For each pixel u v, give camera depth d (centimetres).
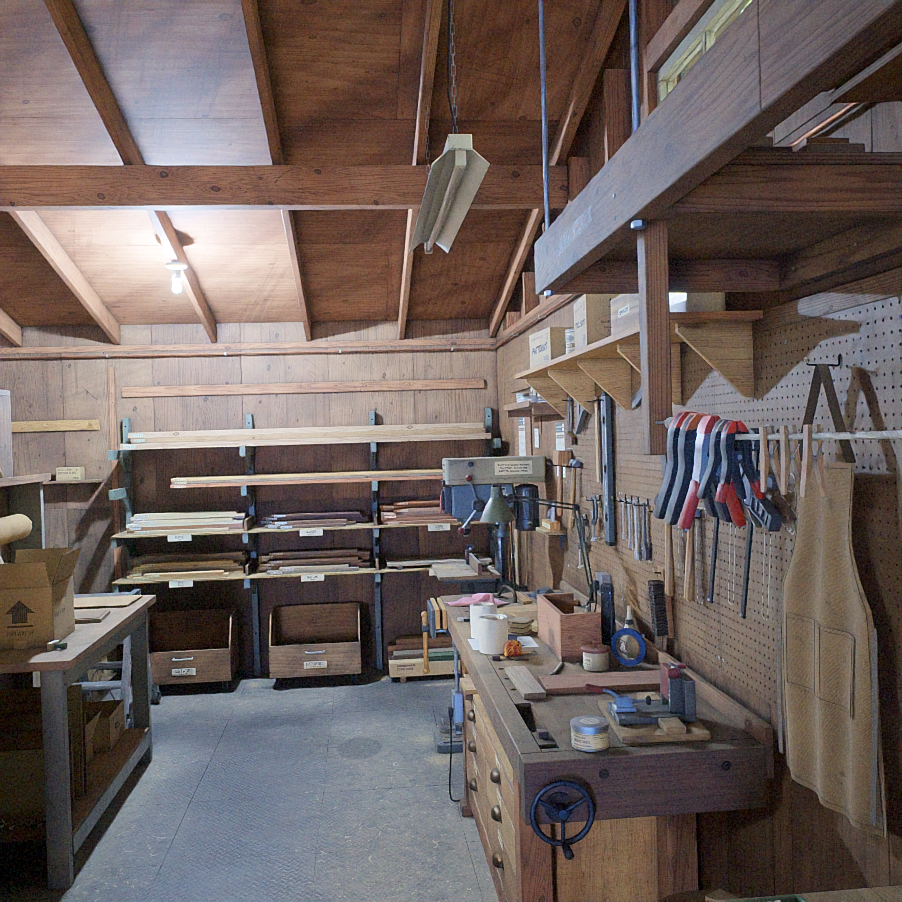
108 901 320.4
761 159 129.0
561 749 214.6
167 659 575.7
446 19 338.3
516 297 607.7
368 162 432.6
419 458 639.4
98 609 427.8
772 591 214.5
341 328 632.8
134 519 602.4
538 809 207.2
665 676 231.2
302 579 584.7
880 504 168.6
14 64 349.9
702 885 272.9
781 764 217.8
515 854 254.5
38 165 391.6
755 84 88.9
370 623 637.1
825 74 79.1
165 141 406.3
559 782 203.2
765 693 220.0
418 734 489.8
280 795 411.4
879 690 170.9
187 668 577.0
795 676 191.3
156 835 373.3
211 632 616.4
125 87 367.3
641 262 138.1
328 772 438.0
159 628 612.8
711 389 247.7
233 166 399.8
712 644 252.8
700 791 211.1
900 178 131.3
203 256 521.7
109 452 573.1
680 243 182.9
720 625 247.9
